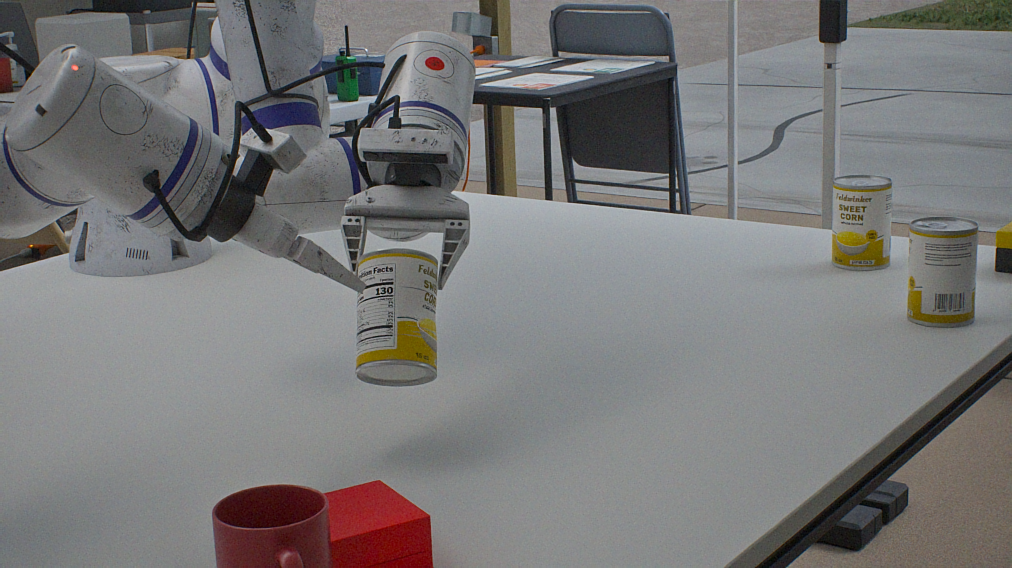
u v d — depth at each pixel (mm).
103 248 2153
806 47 11325
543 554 1228
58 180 1291
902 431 1485
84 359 1782
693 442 1454
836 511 1398
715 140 7663
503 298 1970
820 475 1364
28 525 1323
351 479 1396
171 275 2150
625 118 5138
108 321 1934
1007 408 3814
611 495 1339
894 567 2984
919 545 3075
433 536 1269
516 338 1799
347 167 1672
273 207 1639
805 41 11703
